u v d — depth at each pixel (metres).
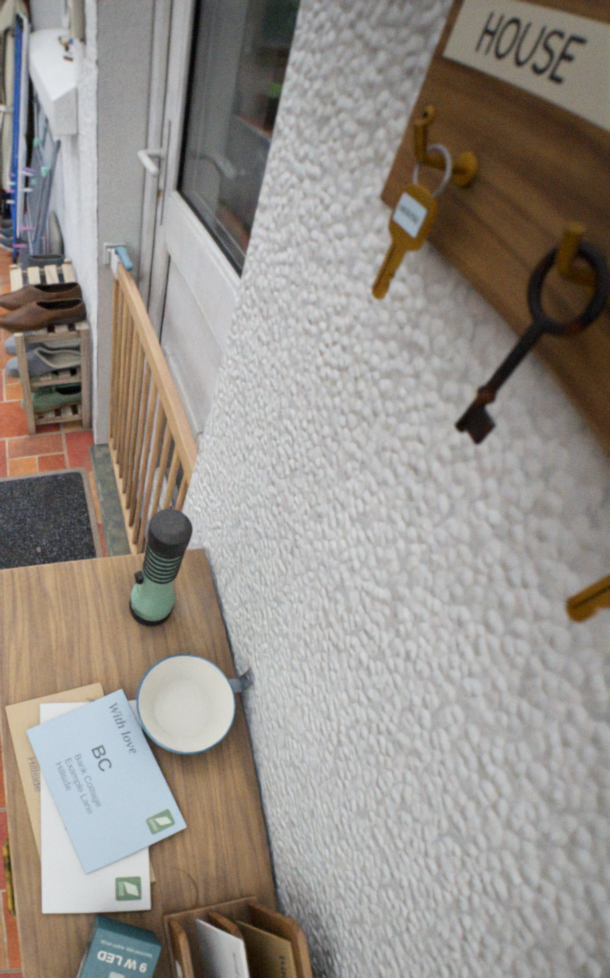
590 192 0.075
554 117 0.074
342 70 0.159
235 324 0.393
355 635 0.291
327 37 0.157
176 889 0.445
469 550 0.181
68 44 1.080
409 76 0.126
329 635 0.326
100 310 1.234
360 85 0.153
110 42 0.605
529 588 0.149
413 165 0.133
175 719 0.508
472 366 0.156
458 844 0.195
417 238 0.132
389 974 0.245
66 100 0.899
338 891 0.321
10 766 0.501
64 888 0.446
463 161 0.109
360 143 0.171
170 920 0.422
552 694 0.141
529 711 0.153
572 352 0.099
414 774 0.234
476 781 0.184
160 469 0.966
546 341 0.107
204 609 0.561
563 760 0.135
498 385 0.119
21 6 1.464
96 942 0.376
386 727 0.262
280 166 0.247
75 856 0.458
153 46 0.608
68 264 1.578
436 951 0.203
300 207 0.243
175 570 0.455
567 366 0.102
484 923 0.170
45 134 1.650
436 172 0.124
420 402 0.195
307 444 0.317
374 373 0.225
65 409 1.760
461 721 0.196
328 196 0.213
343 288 0.230
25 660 0.546
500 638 0.168
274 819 0.454
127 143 0.804
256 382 0.379
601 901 0.111
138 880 0.446
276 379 0.342
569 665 0.132
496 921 0.163
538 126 0.080
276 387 0.345
